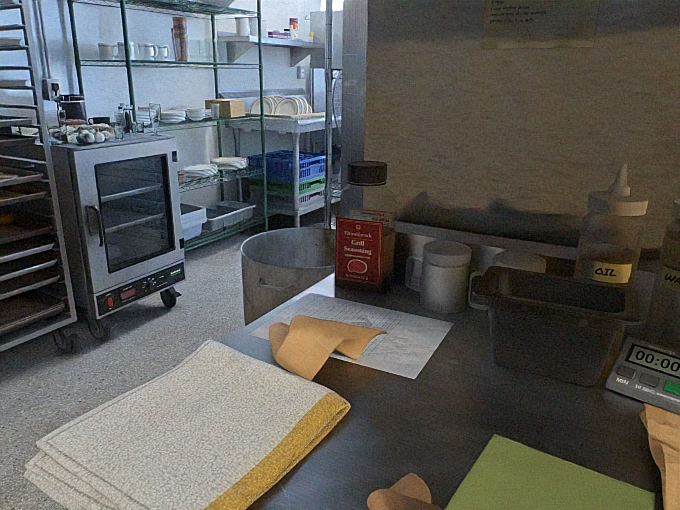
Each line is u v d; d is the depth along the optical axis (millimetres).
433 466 481
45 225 2313
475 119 817
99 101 3218
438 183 874
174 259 2848
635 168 729
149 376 2305
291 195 4207
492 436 517
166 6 3363
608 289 625
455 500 438
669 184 714
